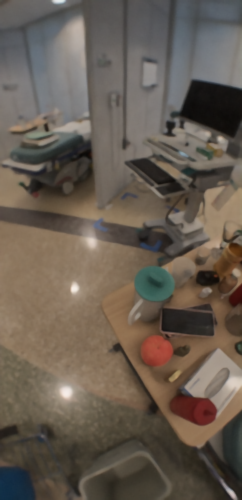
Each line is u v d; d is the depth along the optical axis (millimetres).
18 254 1832
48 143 1892
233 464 401
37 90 3198
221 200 1434
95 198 2426
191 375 435
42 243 1926
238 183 2708
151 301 412
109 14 872
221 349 481
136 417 976
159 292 420
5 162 1981
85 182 2704
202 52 1617
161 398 409
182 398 351
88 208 2290
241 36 1230
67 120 3504
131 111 1865
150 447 847
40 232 2033
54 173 2176
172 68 1966
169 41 1677
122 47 1202
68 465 762
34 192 2236
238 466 382
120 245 1900
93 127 1511
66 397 1051
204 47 1554
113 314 563
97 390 1090
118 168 2212
